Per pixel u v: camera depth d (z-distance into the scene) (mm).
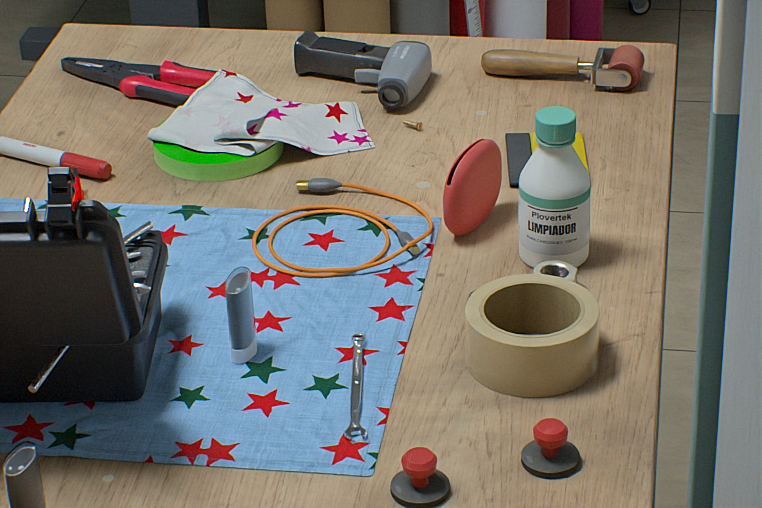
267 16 3110
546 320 1530
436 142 1829
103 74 1954
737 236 1032
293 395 1475
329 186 1742
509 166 1771
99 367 1451
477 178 1653
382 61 1914
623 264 1626
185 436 1434
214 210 1728
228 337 1548
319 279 1620
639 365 1496
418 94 1920
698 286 3233
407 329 1547
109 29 2082
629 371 1489
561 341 1442
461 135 1840
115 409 1467
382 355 1518
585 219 1603
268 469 1396
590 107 1882
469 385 1480
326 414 1452
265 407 1463
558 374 1455
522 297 1522
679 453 2837
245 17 4260
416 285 1607
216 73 1925
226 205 1738
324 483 1381
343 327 1552
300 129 1820
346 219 1706
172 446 1424
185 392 1483
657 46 1997
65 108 1919
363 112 1889
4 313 1368
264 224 1697
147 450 1421
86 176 1794
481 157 1650
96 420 1454
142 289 1442
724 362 1148
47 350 1443
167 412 1461
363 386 1482
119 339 1393
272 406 1463
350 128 1854
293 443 1422
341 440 1423
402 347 1527
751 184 880
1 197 1765
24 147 1816
